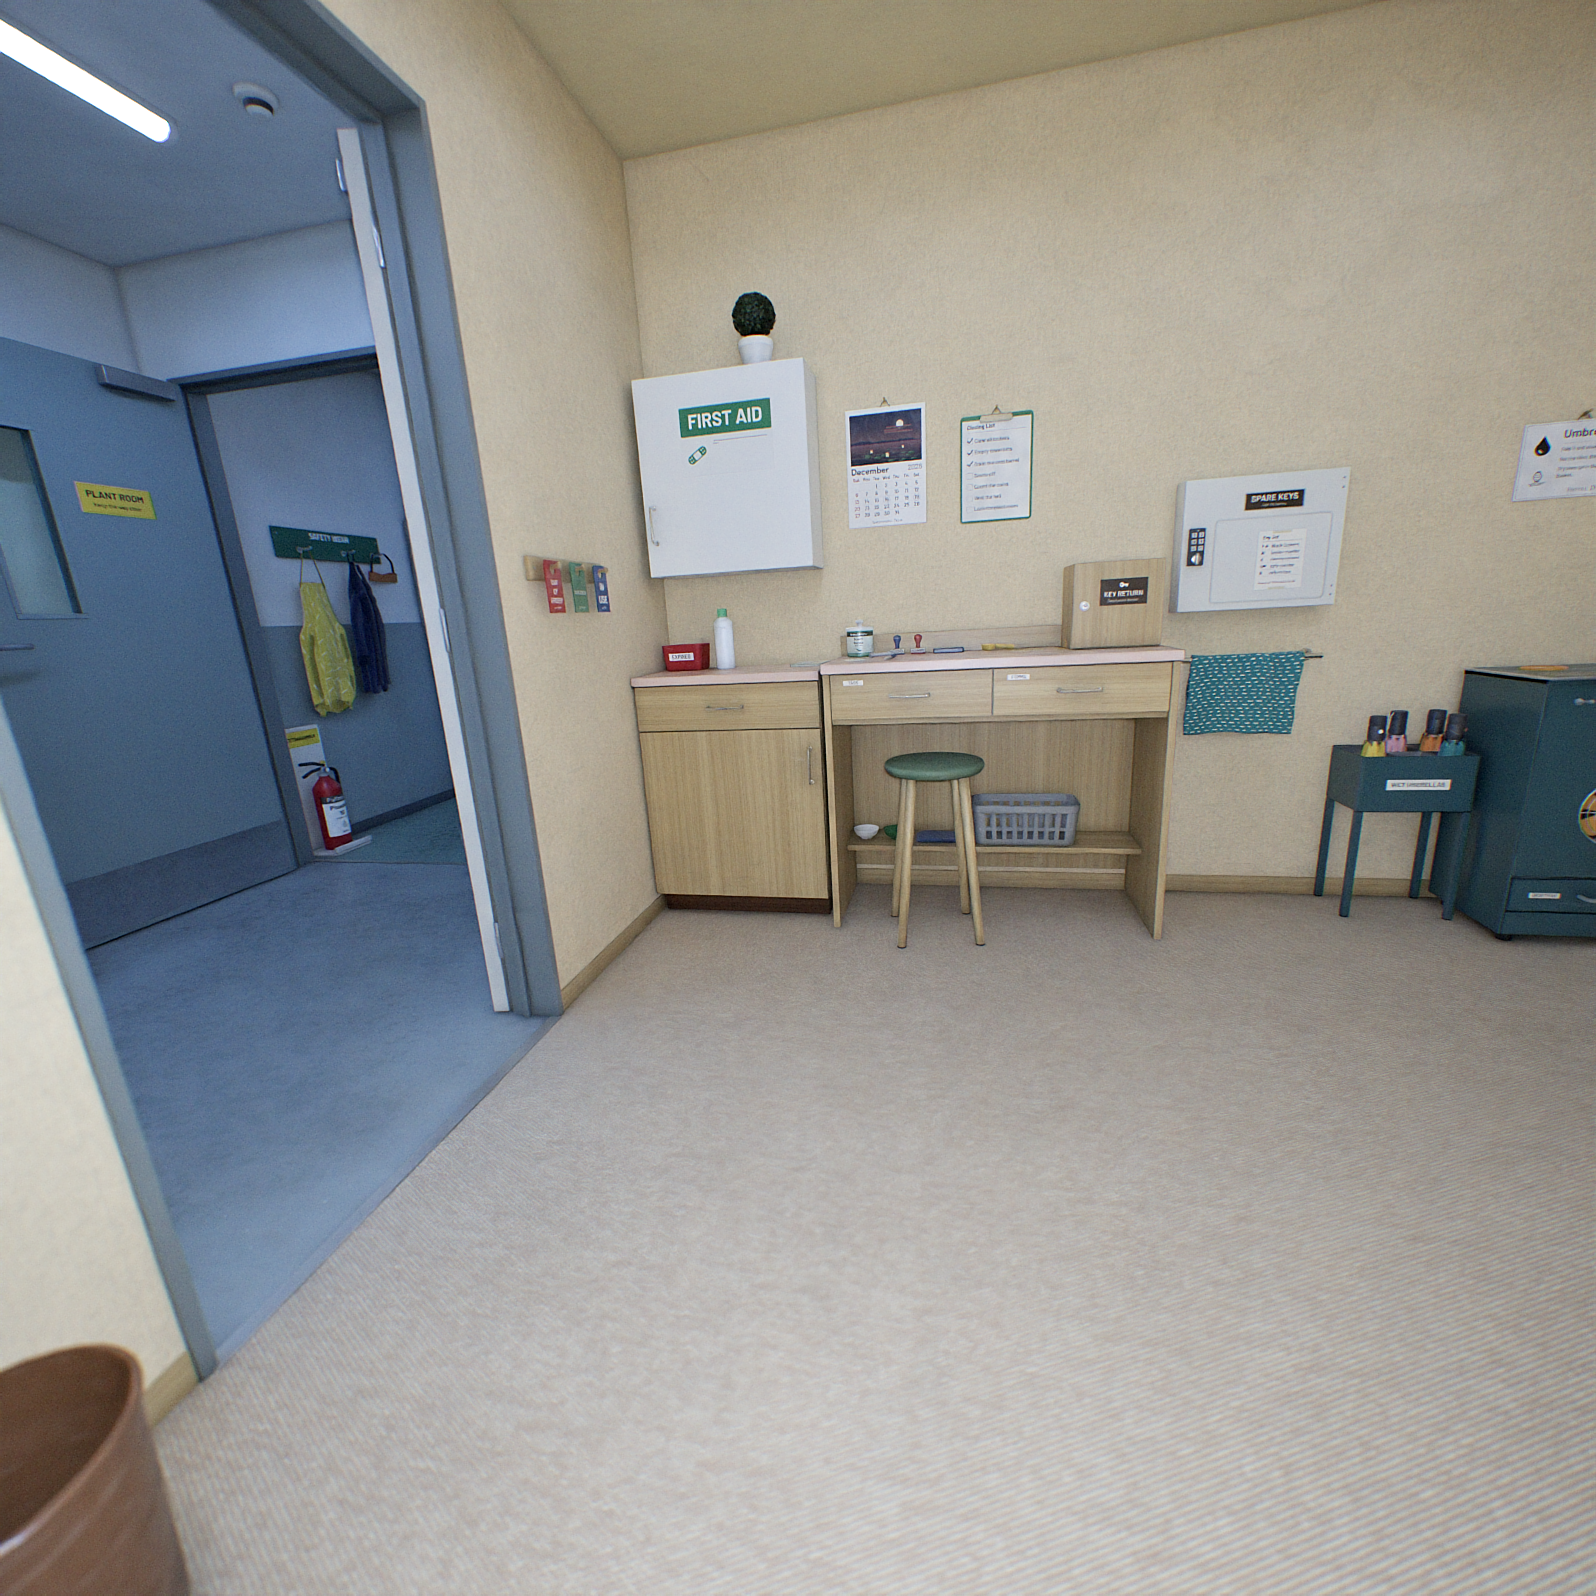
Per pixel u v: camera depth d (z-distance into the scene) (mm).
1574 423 2000
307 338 2711
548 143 1915
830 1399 963
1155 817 2171
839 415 2393
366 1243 1255
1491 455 2060
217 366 2817
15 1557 617
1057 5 1823
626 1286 1145
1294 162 1989
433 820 4130
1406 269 1996
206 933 2672
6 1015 827
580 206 2077
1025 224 2153
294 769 3514
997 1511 833
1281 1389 943
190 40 1777
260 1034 1953
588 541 2122
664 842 2519
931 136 2147
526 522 1818
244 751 3113
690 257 2367
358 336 2668
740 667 2599
